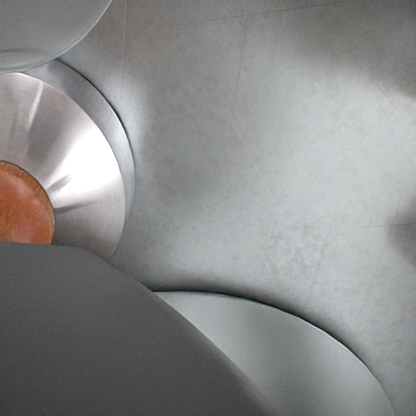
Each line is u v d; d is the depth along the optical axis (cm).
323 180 14.5
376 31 12.5
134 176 15.4
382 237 15.0
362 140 13.8
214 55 13.5
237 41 13.3
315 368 15.3
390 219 14.7
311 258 15.7
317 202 14.9
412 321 16.1
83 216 14.4
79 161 13.9
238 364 14.7
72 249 6.0
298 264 15.9
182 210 15.8
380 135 13.6
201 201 15.6
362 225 14.9
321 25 12.7
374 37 12.6
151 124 14.8
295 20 12.8
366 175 14.2
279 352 15.2
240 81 13.7
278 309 16.4
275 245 15.8
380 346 16.8
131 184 15.1
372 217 14.8
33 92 13.5
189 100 14.2
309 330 16.2
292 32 12.9
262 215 15.4
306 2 12.5
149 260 16.9
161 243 16.5
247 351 15.0
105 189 14.3
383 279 15.6
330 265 15.7
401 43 12.5
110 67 14.2
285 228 15.4
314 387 14.8
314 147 14.1
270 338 15.5
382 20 12.3
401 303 15.9
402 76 12.8
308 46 13.0
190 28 13.3
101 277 5.1
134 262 17.1
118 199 14.5
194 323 15.7
